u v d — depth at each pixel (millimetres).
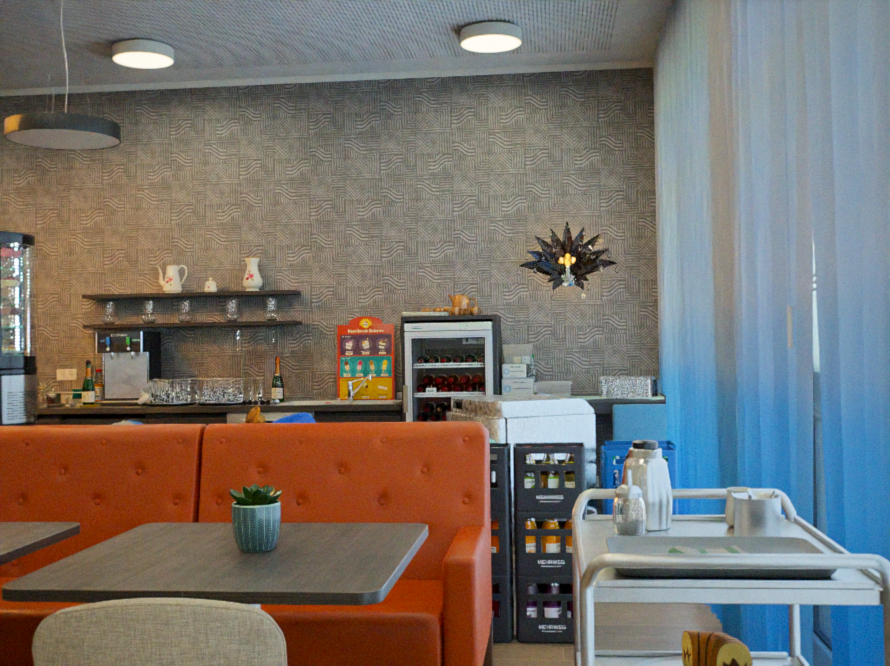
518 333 7568
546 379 7542
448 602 3258
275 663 1876
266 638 1862
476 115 7622
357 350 7661
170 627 1824
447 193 7636
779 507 2298
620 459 6080
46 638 1860
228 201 7809
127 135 7898
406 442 3925
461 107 7634
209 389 7804
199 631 1830
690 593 1873
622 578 1960
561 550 4505
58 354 7932
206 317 7814
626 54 7326
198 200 7833
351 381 7575
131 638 1826
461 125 7632
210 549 2839
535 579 4514
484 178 7609
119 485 4000
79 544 3960
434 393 7030
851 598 1844
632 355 7480
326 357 7714
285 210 7762
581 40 6968
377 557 2692
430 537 3833
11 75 7596
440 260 7635
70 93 7951
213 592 2352
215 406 7184
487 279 7597
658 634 4625
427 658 3260
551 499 4514
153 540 2988
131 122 7897
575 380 7520
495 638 4527
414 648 3264
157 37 6735
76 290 7924
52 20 6356
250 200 7791
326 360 7714
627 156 7503
